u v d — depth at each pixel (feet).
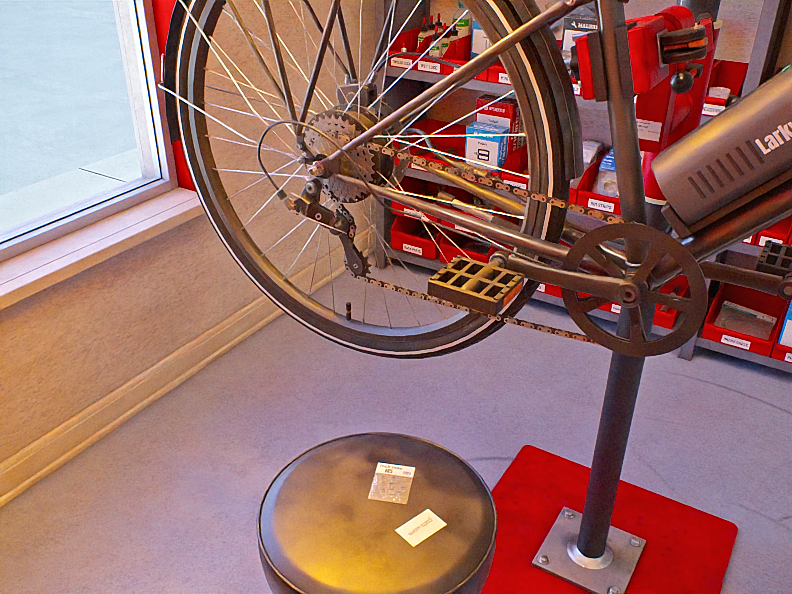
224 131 7.499
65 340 6.524
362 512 3.687
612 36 2.824
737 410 7.556
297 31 8.035
